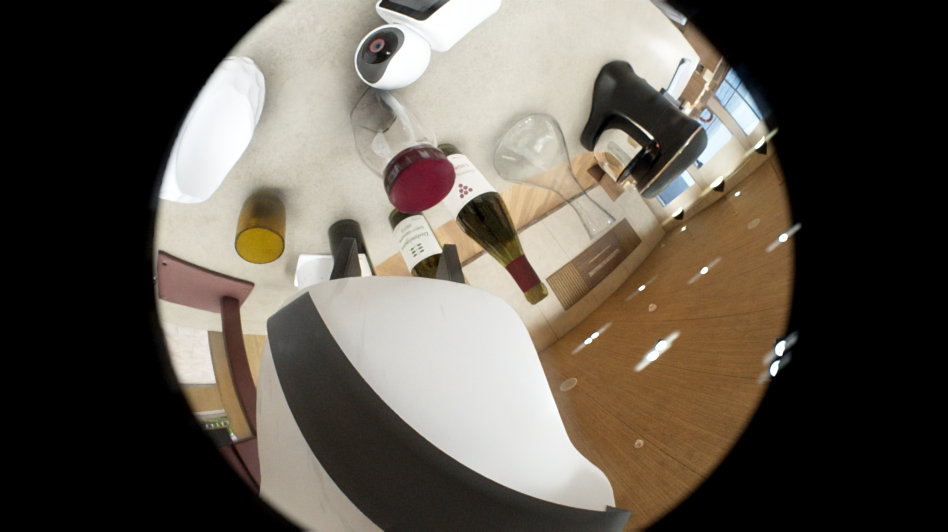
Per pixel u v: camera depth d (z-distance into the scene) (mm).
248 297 233
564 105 313
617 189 2663
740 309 395
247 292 214
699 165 307
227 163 58
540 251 3906
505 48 158
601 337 2205
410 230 340
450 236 2688
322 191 224
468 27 82
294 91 85
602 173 3091
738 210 844
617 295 3183
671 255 2391
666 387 663
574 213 4085
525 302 3645
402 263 2572
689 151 178
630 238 3744
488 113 269
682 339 879
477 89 216
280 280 288
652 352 1114
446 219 515
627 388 994
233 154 60
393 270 2593
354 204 290
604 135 374
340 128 165
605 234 3846
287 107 94
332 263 346
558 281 3665
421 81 169
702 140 137
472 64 172
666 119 188
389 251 488
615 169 403
